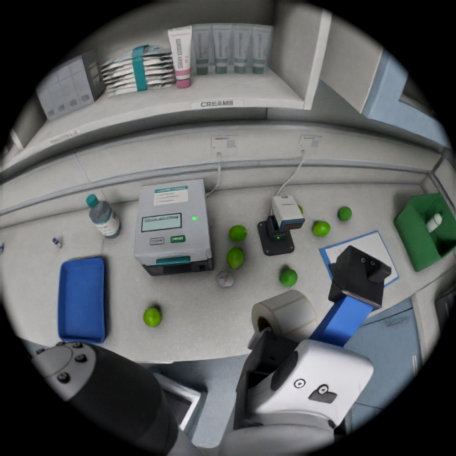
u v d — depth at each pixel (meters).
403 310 0.667
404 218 0.683
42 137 0.271
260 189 0.825
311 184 0.852
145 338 0.528
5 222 0.668
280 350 0.184
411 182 0.915
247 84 0.335
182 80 0.307
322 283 0.629
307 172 0.791
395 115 0.238
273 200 0.595
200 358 0.509
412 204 0.621
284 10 0.240
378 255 0.676
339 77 0.280
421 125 0.245
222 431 0.939
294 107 0.318
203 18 0.292
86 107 0.315
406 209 0.663
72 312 0.537
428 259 0.550
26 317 0.487
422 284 0.603
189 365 1.213
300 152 0.657
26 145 0.265
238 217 0.753
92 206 0.557
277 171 0.770
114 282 0.612
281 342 0.198
